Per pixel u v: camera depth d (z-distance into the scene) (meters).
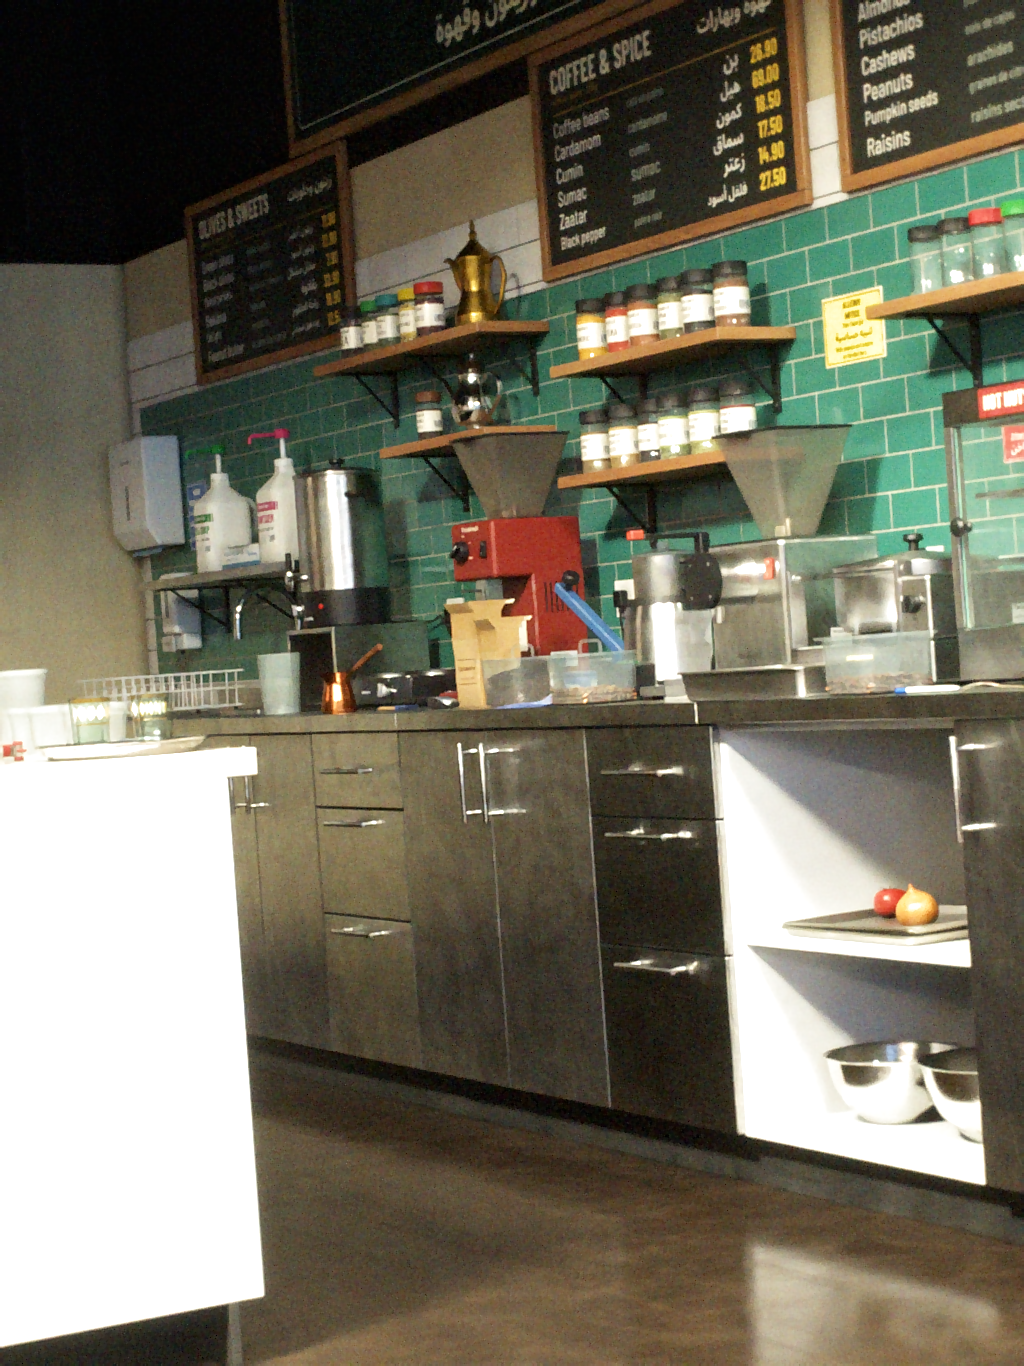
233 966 4.062
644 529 6.321
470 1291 4.449
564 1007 5.612
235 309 8.223
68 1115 3.932
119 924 3.977
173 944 4.017
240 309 8.192
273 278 7.982
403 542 7.408
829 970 5.180
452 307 7.104
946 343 5.271
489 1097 6.039
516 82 6.751
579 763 5.497
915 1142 4.826
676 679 5.401
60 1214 3.923
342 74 7.510
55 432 8.877
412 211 7.256
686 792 5.168
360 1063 6.582
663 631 5.665
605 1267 4.553
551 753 5.589
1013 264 5.200
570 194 6.541
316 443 7.825
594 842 5.467
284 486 7.594
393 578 7.472
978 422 4.628
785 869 5.136
